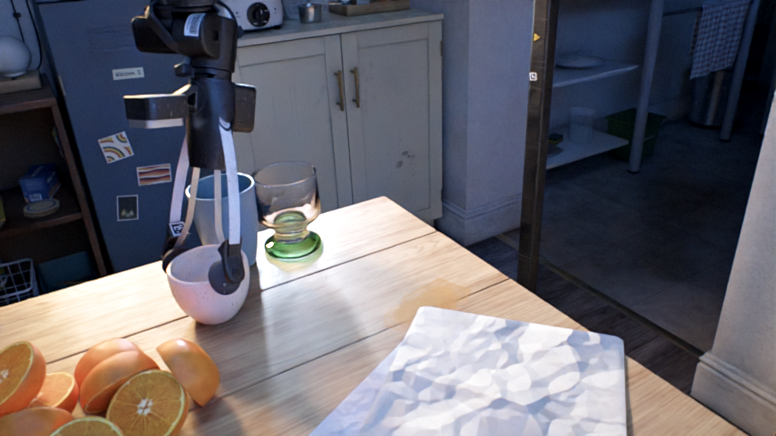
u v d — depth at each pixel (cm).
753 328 138.8
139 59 158.0
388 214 93.5
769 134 124.4
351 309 71.0
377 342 65.3
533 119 124.5
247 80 176.1
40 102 148.7
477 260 80.1
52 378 57.2
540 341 64.3
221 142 64.2
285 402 57.6
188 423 55.6
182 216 179.6
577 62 276.5
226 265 62.8
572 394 57.0
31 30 173.0
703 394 153.5
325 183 203.2
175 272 69.3
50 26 144.8
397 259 81.1
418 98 211.3
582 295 199.7
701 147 318.6
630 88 328.1
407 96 208.5
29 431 48.1
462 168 222.1
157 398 53.2
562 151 275.9
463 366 61.0
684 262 216.1
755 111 370.8
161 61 161.1
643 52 323.2
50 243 194.0
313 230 89.5
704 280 205.3
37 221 160.6
